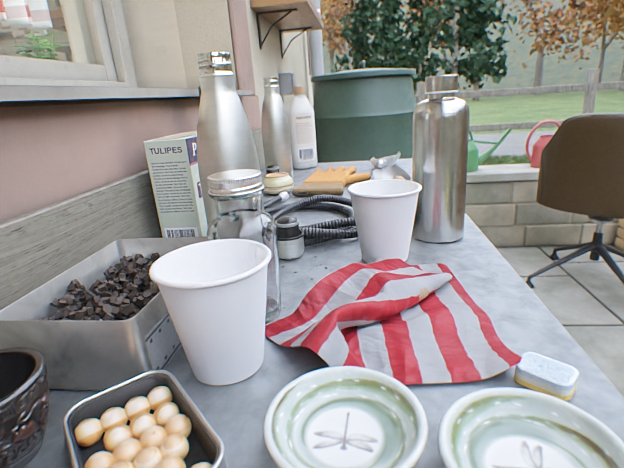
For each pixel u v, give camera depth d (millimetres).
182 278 331
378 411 259
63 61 863
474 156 2631
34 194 389
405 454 221
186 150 523
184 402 260
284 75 1621
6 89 329
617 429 243
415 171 548
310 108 1162
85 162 463
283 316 400
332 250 560
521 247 2722
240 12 1088
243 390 301
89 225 452
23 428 234
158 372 288
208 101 424
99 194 471
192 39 1052
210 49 1056
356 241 587
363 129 1944
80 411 261
